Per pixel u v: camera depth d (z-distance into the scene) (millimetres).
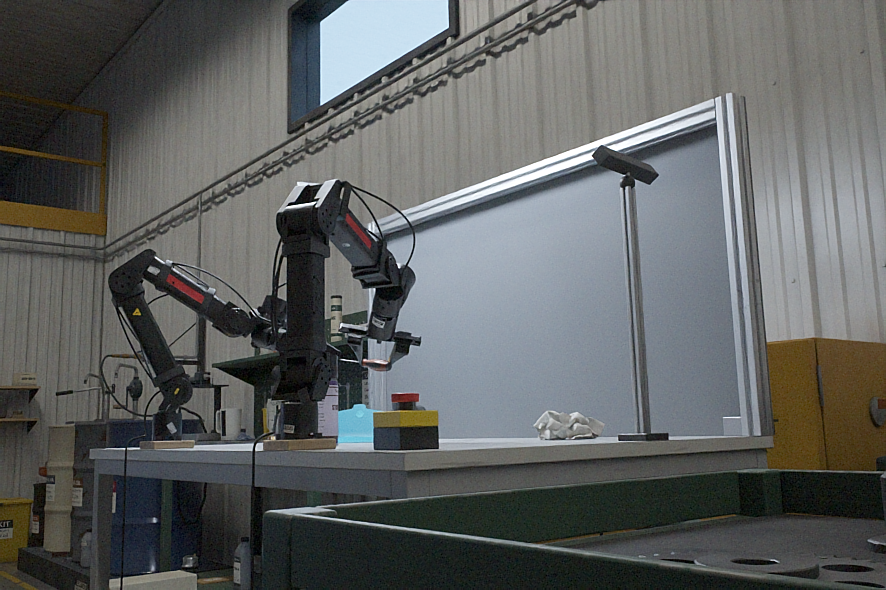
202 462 1533
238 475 1438
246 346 5324
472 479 1133
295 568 418
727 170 1661
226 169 5806
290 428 1352
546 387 2049
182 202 6218
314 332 1402
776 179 2562
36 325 7347
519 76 3508
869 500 644
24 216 7397
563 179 2061
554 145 3314
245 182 5474
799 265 2461
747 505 698
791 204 2517
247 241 5432
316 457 1224
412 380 2474
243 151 5610
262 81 5469
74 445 5643
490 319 2228
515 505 550
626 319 1875
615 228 1921
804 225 2460
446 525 514
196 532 5103
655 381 1801
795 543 524
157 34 7164
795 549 500
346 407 4266
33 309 7357
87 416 7486
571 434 1636
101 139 8229
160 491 4944
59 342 7432
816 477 677
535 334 2093
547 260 2082
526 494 557
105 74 8253
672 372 1769
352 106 4441
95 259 7742
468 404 2270
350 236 1547
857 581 350
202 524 5641
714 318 1701
